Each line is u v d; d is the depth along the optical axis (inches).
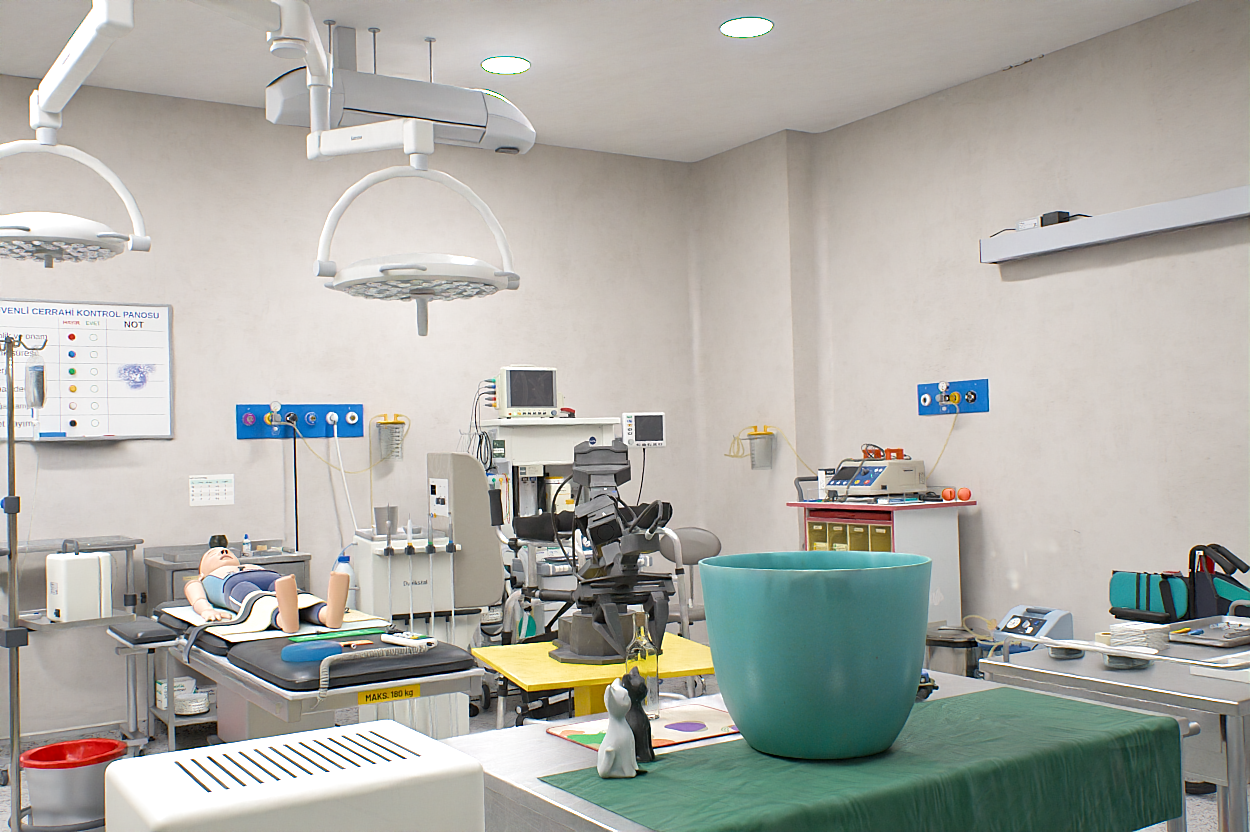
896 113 251.64
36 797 150.70
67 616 130.00
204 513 231.46
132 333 225.23
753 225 276.67
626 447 85.78
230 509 234.09
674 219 292.86
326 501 244.28
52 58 208.00
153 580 219.12
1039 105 221.54
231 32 197.59
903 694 58.62
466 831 47.53
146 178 228.01
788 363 266.84
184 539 229.33
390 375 252.54
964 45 214.15
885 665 57.47
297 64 214.41
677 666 86.49
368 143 157.81
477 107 198.87
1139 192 204.63
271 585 152.36
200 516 231.05
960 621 232.51
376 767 47.15
